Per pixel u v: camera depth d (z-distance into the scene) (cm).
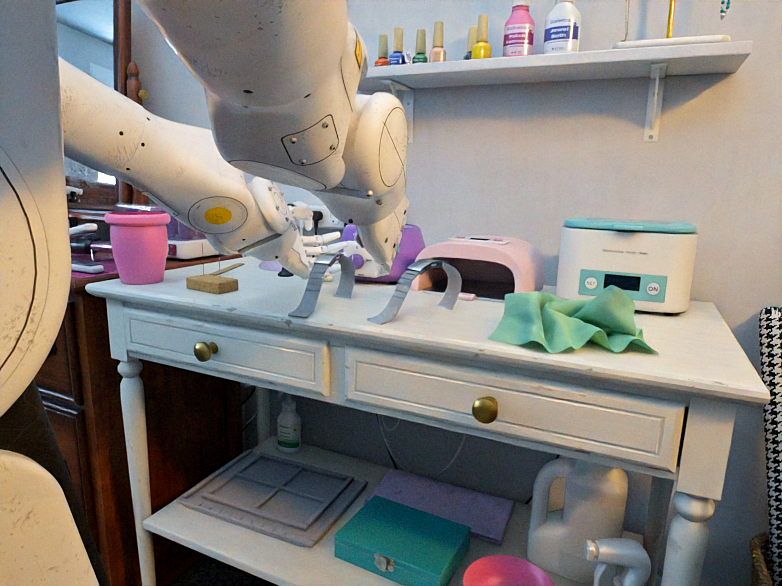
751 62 85.8
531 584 82.1
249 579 124.9
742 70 86.5
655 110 92.5
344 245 88.5
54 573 24.4
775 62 84.4
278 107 24.3
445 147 110.4
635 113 94.3
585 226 78.6
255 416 146.7
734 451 96.8
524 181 104.7
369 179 38.2
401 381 68.1
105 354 100.4
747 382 51.0
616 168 97.2
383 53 106.5
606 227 77.4
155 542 116.6
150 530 98.4
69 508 24.8
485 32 92.3
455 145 109.4
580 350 59.9
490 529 97.6
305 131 27.7
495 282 99.1
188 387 121.5
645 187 95.7
